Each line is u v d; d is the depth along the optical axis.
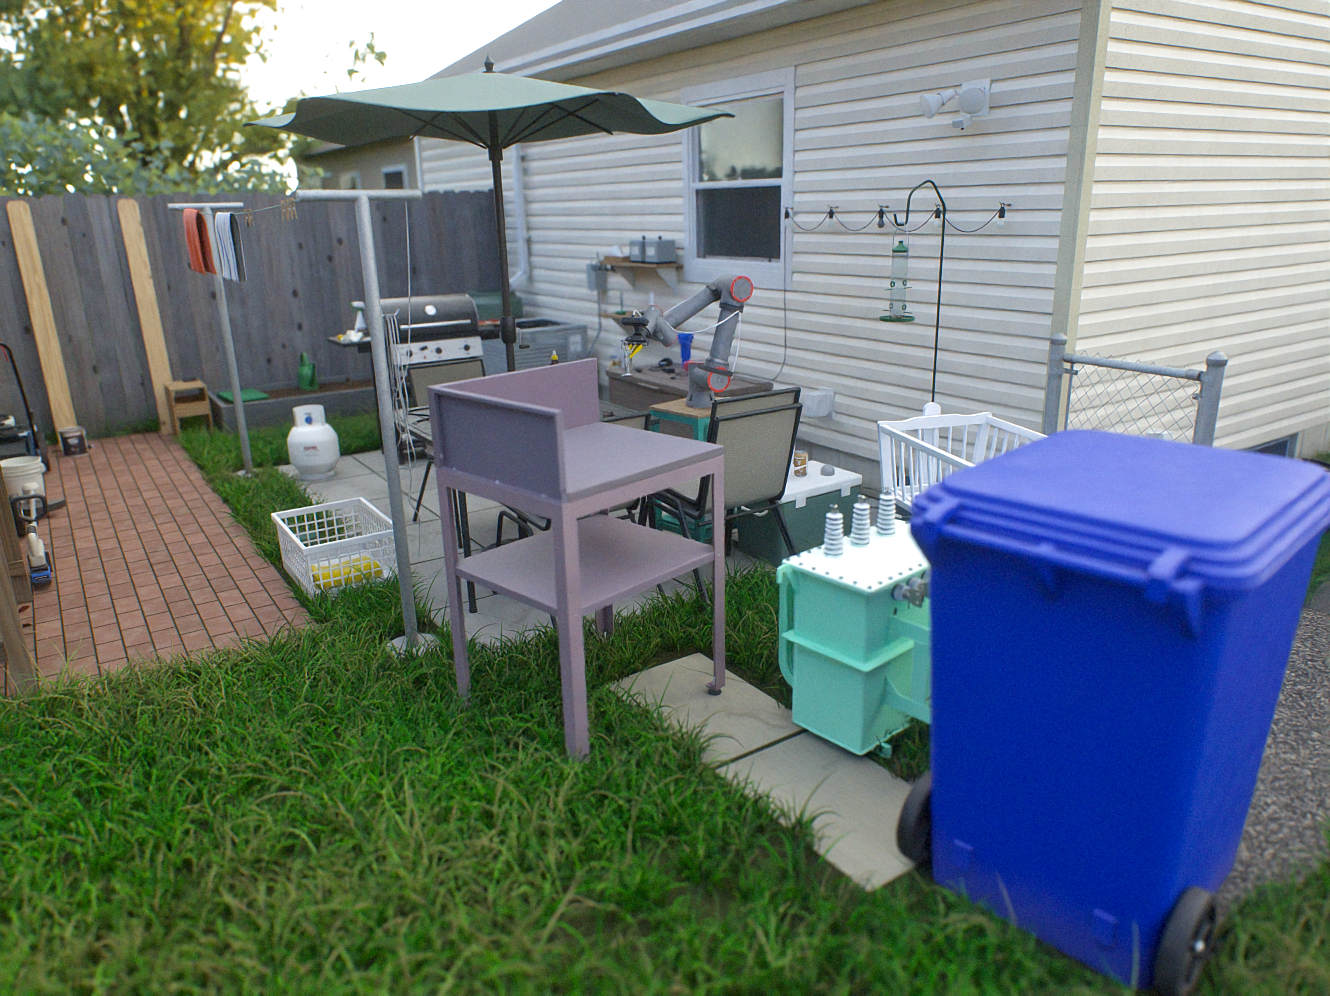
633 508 4.045
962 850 2.276
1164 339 4.716
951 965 2.127
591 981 2.106
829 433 5.683
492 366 7.722
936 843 2.348
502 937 2.185
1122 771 1.921
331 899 2.265
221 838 2.581
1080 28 3.928
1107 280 4.327
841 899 2.248
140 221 7.221
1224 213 4.754
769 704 3.247
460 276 8.766
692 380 4.509
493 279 8.953
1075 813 2.029
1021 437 4.554
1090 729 1.947
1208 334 4.943
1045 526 1.884
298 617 4.038
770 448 3.922
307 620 4.006
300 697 3.291
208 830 2.542
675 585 4.281
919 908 2.300
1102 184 4.155
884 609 2.788
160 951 2.196
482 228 8.776
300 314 8.059
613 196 7.195
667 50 6.148
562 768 2.789
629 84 6.757
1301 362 5.642
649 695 3.326
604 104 4.208
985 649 2.079
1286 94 4.820
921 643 2.737
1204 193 4.607
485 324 6.568
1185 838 1.915
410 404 7.914
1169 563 1.659
